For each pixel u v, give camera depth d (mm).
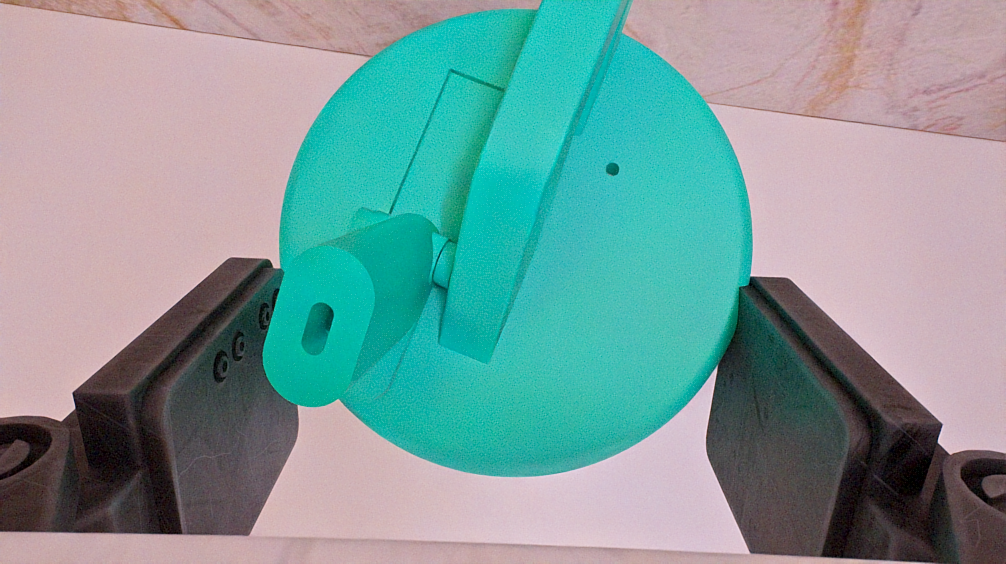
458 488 365
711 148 98
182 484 69
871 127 420
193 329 74
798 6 324
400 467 366
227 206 393
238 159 399
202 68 410
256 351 88
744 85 396
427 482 365
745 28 345
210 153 399
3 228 385
